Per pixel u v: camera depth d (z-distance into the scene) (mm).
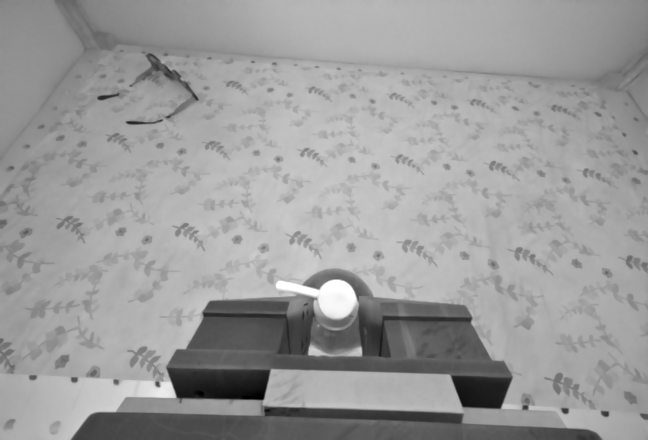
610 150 597
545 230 497
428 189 528
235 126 583
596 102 670
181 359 69
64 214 471
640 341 415
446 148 580
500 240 484
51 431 341
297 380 63
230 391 70
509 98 663
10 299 405
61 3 600
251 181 519
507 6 583
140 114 587
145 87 626
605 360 401
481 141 593
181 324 398
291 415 60
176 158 537
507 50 657
